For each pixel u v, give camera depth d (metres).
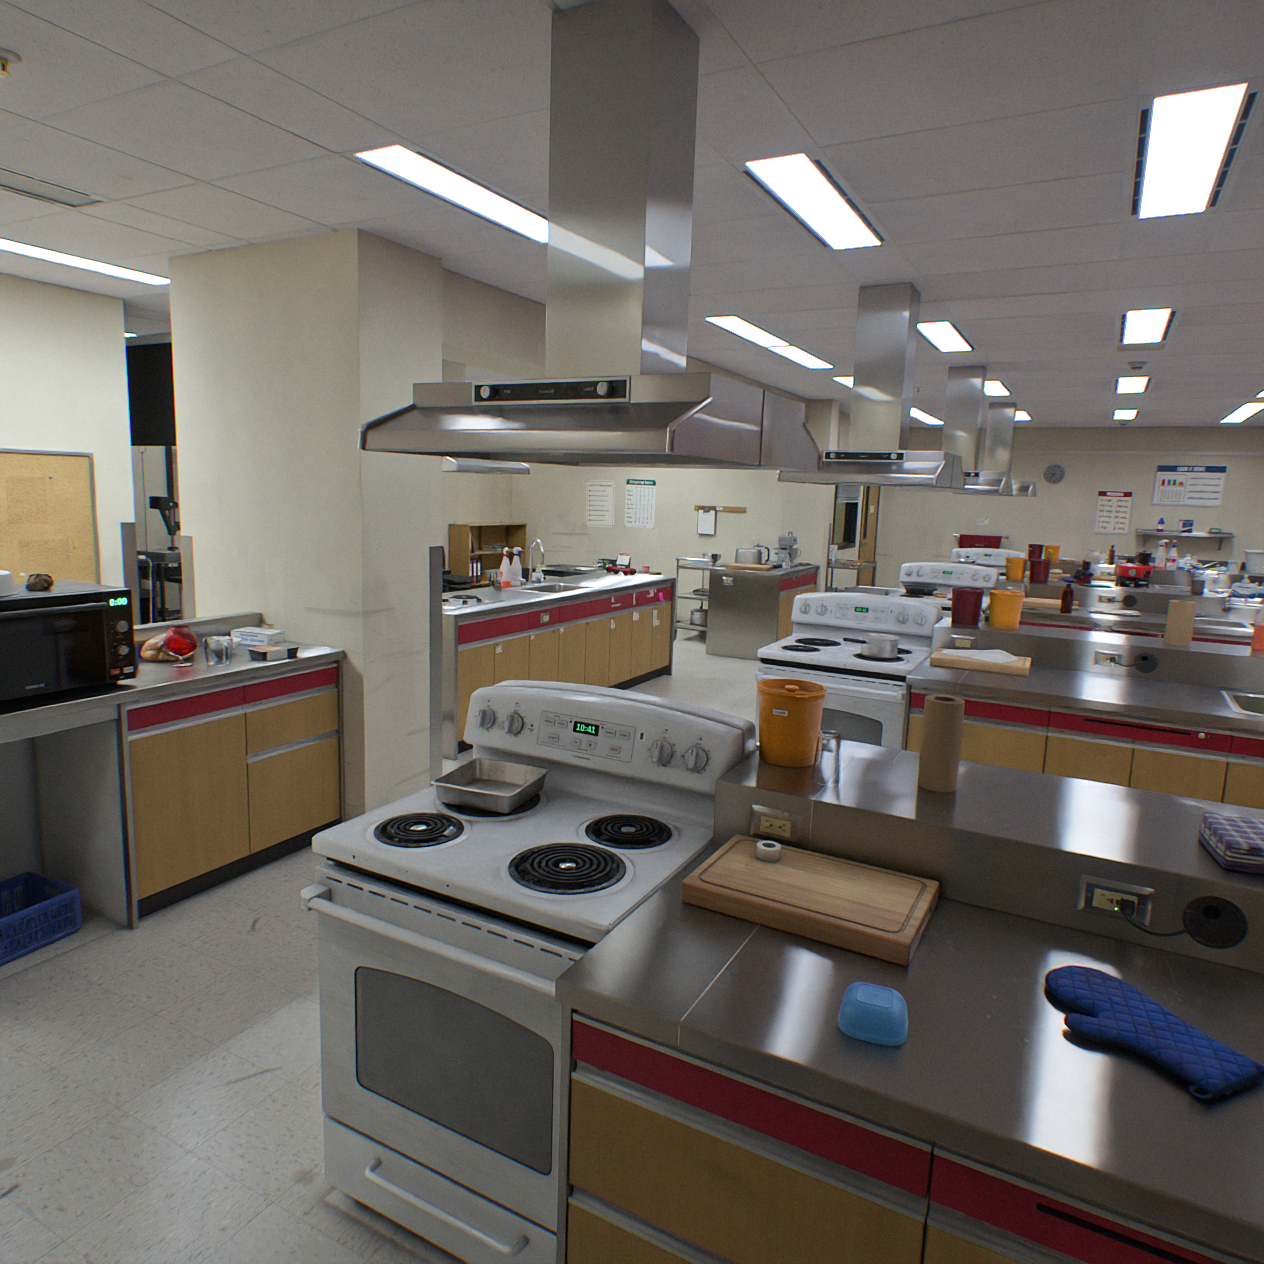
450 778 2.155
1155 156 2.658
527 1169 1.720
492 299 4.678
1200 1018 1.329
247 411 4.126
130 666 3.189
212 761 3.469
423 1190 1.880
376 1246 1.933
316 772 3.952
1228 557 11.357
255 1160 2.165
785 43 2.051
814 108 2.391
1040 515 12.364
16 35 2.135
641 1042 1.340
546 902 1.631
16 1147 2.181
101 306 5.218
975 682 3.736
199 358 4.246
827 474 4.249
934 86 2.241
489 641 5.582
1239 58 2.053
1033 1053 1.232
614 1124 1.384
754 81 2.245
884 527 13.429
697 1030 1.264
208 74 2.308
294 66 2.247
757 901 1.572
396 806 2.089
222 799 3.528
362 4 1.944
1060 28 1.947
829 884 1.649
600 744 2.132
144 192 3.298
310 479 3.977
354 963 1.895
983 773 2.491
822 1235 1.229
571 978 1.381
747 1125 1.267
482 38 2.075
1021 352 6.181
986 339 5.718
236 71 2.285
